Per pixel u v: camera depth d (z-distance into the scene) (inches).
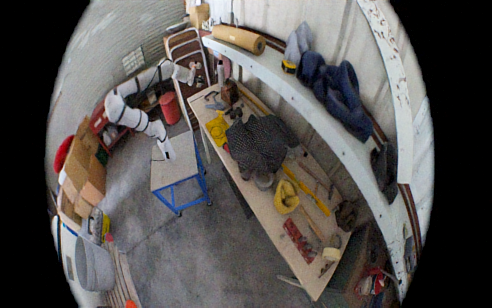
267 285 42.56
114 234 44.16
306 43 18.74
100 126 48.49
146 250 45.01
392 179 8.98
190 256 47.10
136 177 62.38
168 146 33.85
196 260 46.57
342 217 23.55
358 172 13.69
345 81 13.60
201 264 45.98
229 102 42.15
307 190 27.71
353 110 13.54
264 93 44.22
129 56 49.70
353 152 13.82
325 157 32.32
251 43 23.51
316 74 17.08
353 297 12.02
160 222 52.48
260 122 36.42
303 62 18.32
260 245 50.66
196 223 54.04
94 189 43.32
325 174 31.63
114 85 55.71
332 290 18.43
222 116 40.32
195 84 58.59
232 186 59.37
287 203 26.54
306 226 25.43
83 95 32.36
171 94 71.12
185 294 38.88
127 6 27.66
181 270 43.72
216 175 65.38
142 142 74.91
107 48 34.64
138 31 47.70
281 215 26.79
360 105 11.94
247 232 53.23
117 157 68.56
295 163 33.02
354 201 26.67
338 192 29.01
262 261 47.47
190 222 54.03
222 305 38.27
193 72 24.67
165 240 48.91
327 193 28.99
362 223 24.08
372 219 20.27
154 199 57.46
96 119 43.42
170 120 78.05
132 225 49.25
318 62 16.10
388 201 9.80
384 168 10.10
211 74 75.23
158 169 36.70
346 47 14.87
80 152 31.82
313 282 19.40
